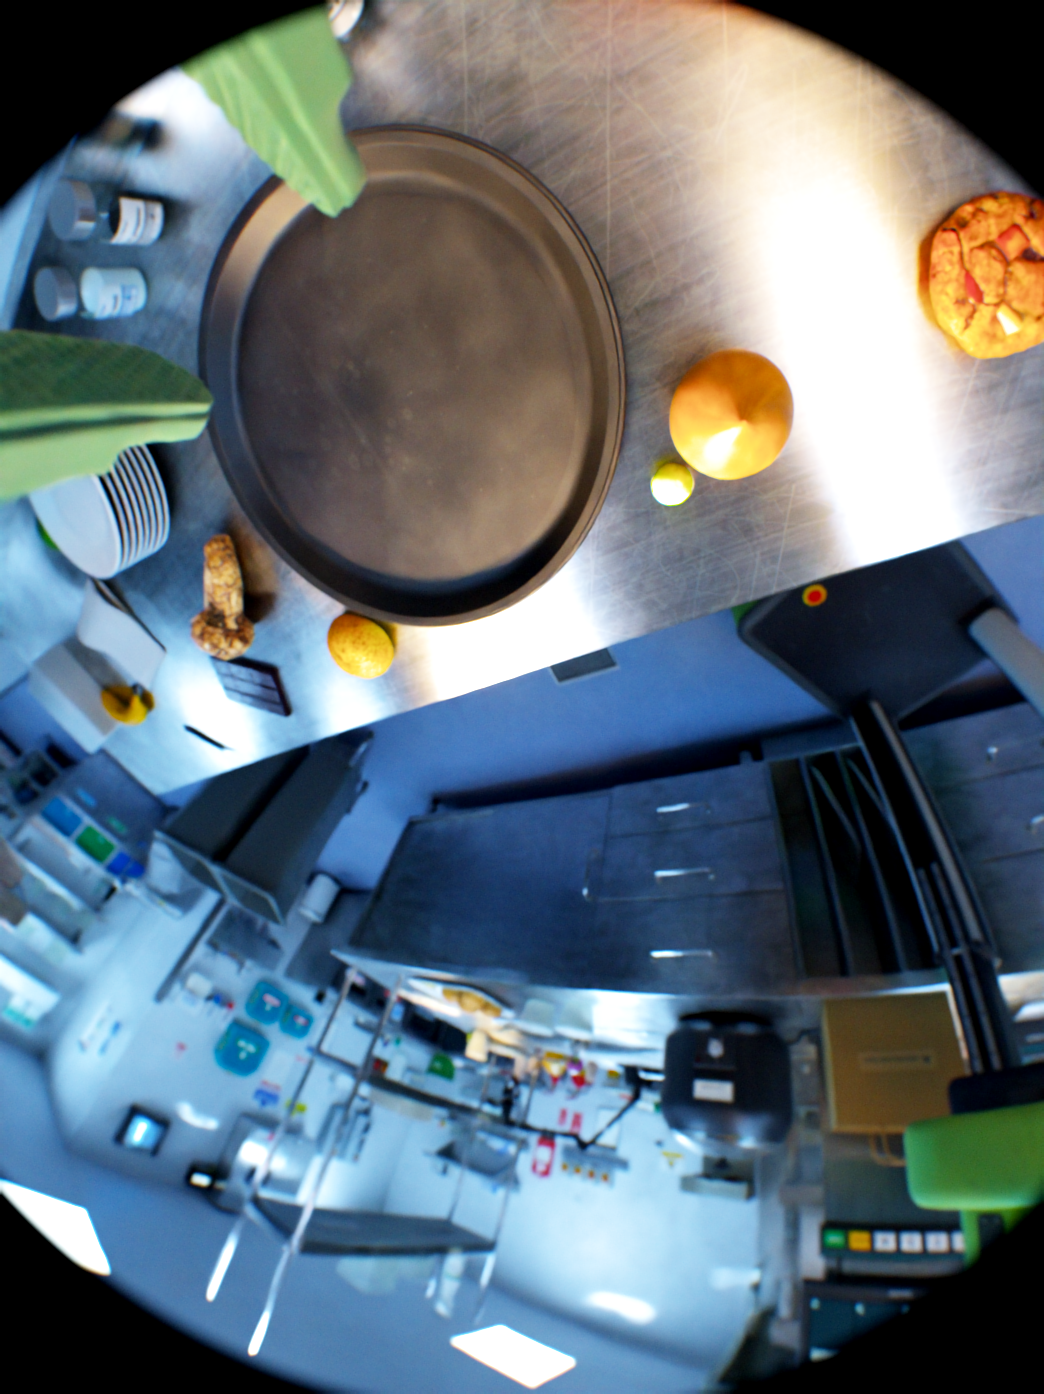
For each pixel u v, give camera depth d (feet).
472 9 0.405
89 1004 9.040
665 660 4.586
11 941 8.607
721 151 0.506
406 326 0.820
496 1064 10.771
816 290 0.609
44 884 9.821
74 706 2.202
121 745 2.878
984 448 0.664
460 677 1.464
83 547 1.219
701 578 1.039
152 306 0.865
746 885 3.528
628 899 4.031
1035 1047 1.984
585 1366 4.609
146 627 1.788
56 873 10.238
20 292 0.697
